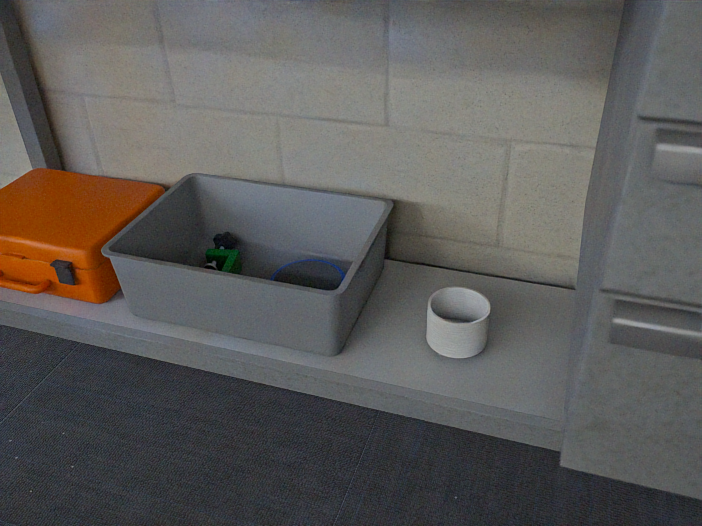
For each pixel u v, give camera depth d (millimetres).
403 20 1013
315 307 941
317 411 1148
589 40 945
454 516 974
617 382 549
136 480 1041
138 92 1240
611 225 491
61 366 1260
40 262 1096
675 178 417
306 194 1159
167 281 1009
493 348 1004
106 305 1117
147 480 1041
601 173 710
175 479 1041
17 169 1454
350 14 1033
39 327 1143
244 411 1153
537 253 1163
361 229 1159
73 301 1129
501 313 1071
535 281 1190
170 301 1035
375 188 1191
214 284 980
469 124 1069
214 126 1228
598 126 1007
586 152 1035
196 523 976
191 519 982
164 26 1148
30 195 1211
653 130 431
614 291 510
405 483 1023
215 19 1110
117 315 1094
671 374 528
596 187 764
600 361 543
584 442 596
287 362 992
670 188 448
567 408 620
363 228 1156
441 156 1115
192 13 1118
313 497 1007
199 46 1147
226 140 1236
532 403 911
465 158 1104
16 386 1219
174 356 1070
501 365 973
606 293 509
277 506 996
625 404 559
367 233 1159
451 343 957
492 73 1013
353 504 995
